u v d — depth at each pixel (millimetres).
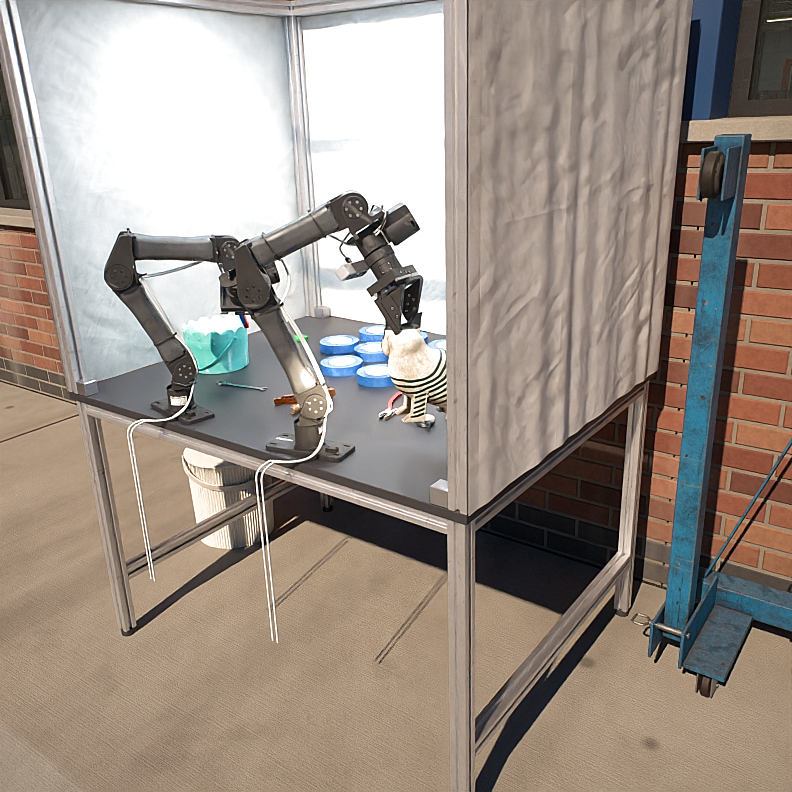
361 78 2395
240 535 2785
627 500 2236
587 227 1561
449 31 1127
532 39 1252
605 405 1831
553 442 1627
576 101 1417
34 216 1928
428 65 2247
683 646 1955
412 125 2340
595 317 1689
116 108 2057
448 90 1156
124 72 2058
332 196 2608
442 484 1422
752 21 2043
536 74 1283
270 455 1663
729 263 1685
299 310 2753
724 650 2022
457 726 1592
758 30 2056
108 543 2234
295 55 2469
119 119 2069
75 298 2065
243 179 2445
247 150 2440
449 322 1280
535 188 1353
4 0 1754
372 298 2631
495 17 1154
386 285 1498
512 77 1228
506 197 1282
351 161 2512
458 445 1358
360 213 1484
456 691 1559
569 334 1590
